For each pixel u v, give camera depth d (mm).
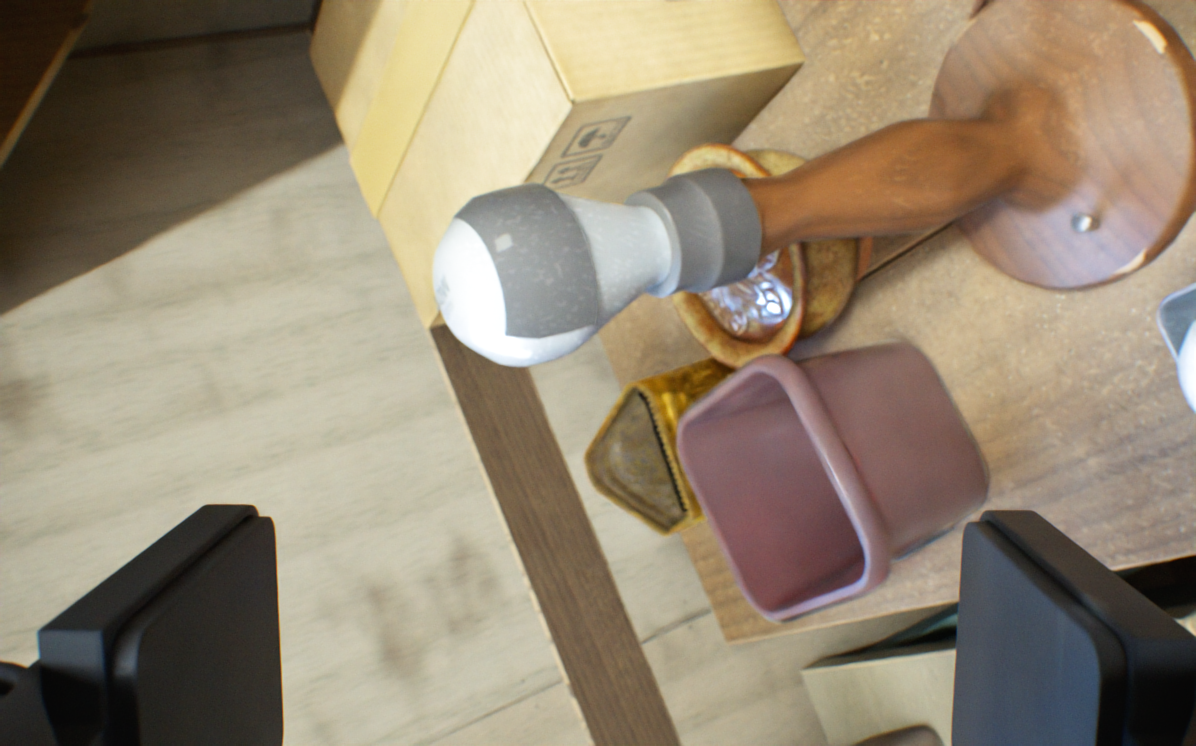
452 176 704
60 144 822
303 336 851
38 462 750
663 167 706
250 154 880
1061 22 481
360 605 807
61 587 732
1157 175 465
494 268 348
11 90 726
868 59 604
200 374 811
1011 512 124
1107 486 550
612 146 640
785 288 600
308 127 907
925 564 675
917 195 442
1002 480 606
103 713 91
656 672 883
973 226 551
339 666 788
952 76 537
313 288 867
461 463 871
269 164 884
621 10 598
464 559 848
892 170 436
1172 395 508
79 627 90
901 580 697
